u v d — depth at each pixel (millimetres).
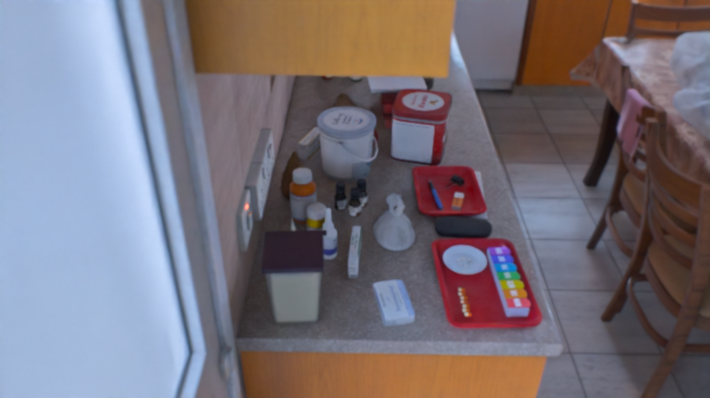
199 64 817
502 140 3660
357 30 787
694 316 1890
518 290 1214
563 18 3800
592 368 2258
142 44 635
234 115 1100
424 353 1161
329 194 1538
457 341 1143
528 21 3814
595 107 4034
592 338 2378
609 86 2818
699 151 2030
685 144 2105
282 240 1142
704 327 1926
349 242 1381
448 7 768
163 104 688
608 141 3060
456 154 1705
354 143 1512
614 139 3052
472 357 1180
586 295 2575
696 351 2006
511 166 3418
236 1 768
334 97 1998
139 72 652
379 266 1315
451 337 1151
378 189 1558
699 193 1660
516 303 1185
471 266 1305
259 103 1374
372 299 1232
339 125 1524
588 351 2324
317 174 1614
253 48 803
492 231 1419
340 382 1228
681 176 1712
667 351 1990
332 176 1583
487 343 1143
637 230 2946
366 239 1391
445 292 1219
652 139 1889
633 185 2447
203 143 860
